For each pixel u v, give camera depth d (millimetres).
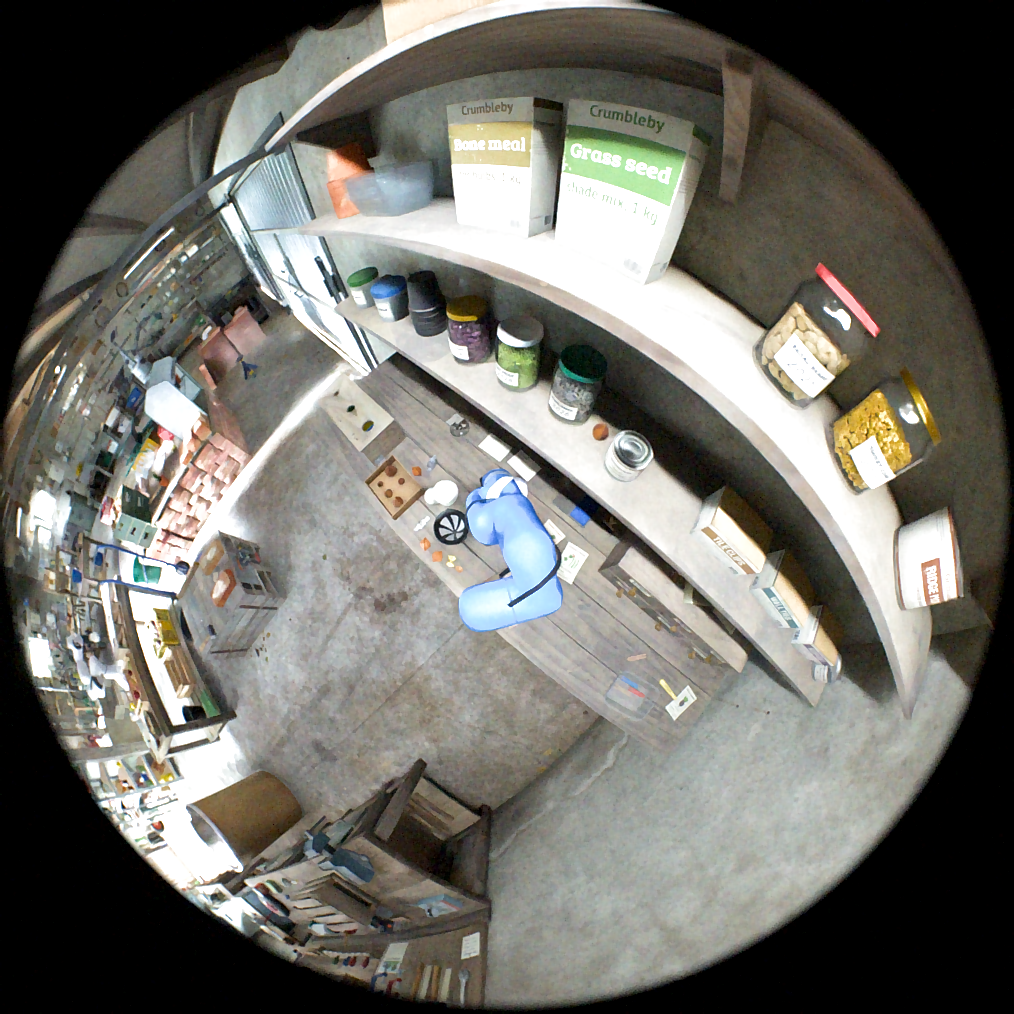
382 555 1746
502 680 1497
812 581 423
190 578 1182
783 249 144
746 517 405
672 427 539
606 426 504
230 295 2946
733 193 120
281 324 2721
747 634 405
